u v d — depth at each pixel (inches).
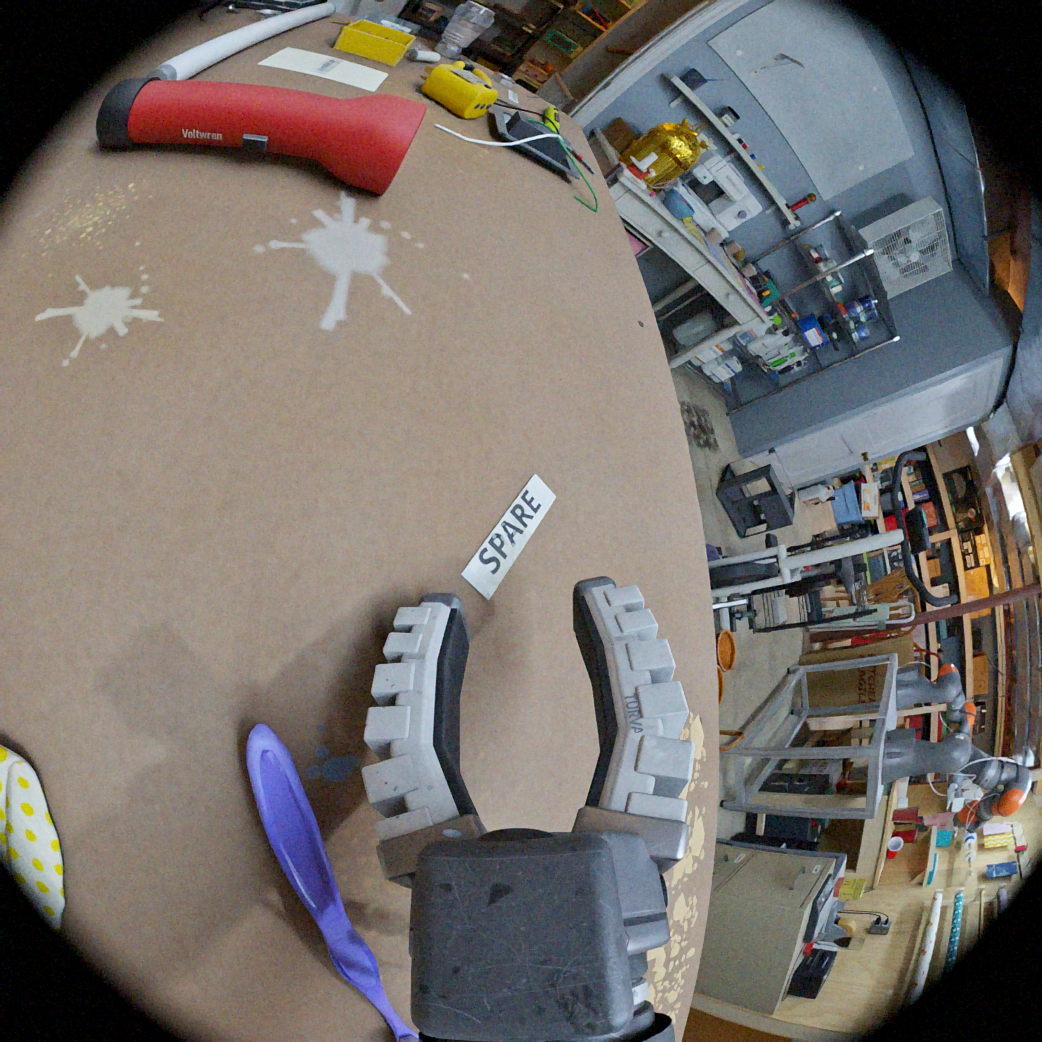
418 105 5.13
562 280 10.00
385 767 3.08
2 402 2.20
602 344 10.16
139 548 3.50
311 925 3.22
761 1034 18.85
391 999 3.18
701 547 10.48
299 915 3.20
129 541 3.43
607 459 8.90
